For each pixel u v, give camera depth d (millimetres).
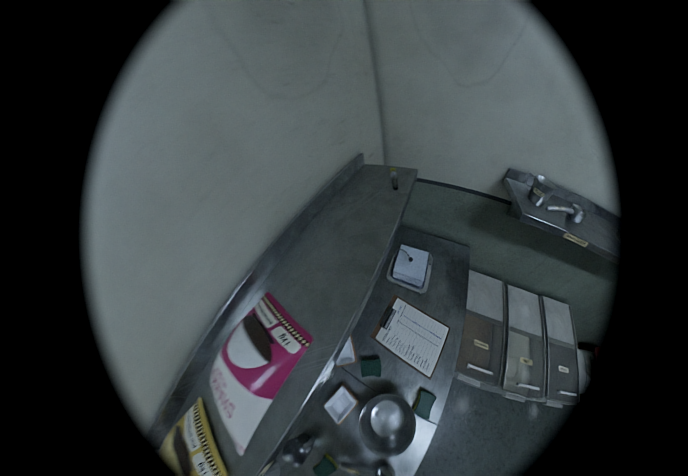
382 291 688
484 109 302
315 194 356
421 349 471
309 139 291
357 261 244
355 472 208
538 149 233
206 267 166
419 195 719
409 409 304
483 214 542
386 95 474
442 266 679
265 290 246
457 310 521
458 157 475
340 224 316
